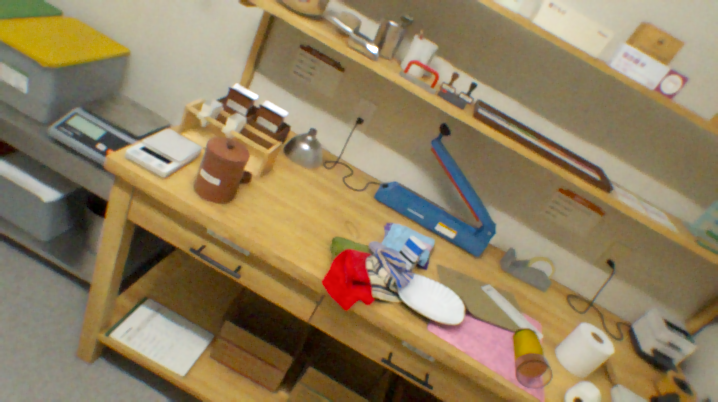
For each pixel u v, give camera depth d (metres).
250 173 1.378
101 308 1.482
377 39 1.452
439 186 1.745
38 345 1.603
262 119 1.576
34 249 1.780
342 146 1.777
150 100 1.907
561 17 1.230
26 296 1.722
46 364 1.566
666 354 1.563
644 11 1.356
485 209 1.607
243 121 1.410
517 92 1.537
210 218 1.191
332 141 1.779
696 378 1.614
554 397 1.221
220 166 1.173
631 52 1.211
